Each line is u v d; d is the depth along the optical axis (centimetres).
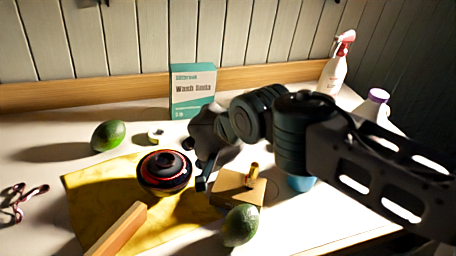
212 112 53.6
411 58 148.5
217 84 115.1
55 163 83.2
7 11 81.6
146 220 73.2
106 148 85.2
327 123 33.8
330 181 34.1
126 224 66.4
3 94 91.2
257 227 69.1
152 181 72.8
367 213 82.8
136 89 104.7
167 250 68.7
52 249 66.3
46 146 87.2
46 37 88.0
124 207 75.4
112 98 103.6
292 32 115.8
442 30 144.5
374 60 140.4
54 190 77.0
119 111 102.0
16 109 95.0
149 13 93.7
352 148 31.0
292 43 118.9
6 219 70.2
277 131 36.6
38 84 92.9
